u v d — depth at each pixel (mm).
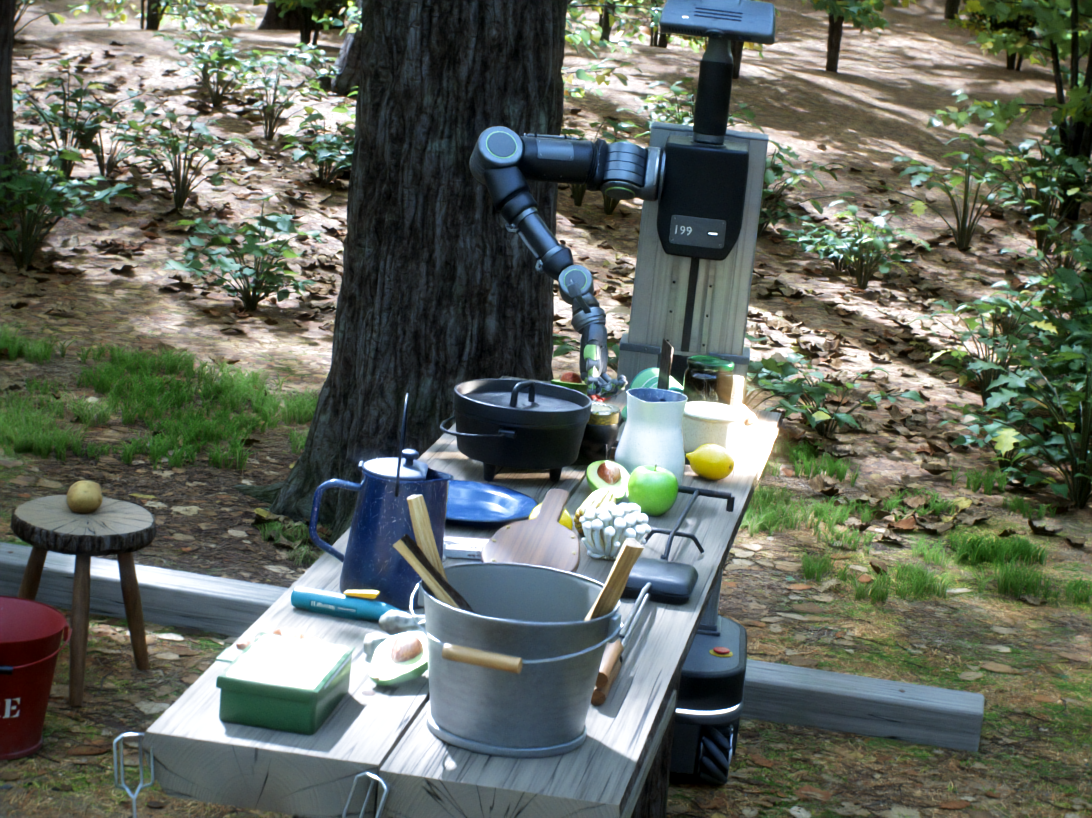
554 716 2913
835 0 16165
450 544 3702
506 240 6263
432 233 6221
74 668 5111
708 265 5071
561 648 2878
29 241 9604
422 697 3085
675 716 4983
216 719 2935
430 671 2955
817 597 6425
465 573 3050
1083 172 12987
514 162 4808
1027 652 6148
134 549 5132
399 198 6234
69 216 9607
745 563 6672
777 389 7979
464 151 6183
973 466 7756
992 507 7540
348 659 3030
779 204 11971
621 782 2872
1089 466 7628
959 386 8840
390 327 6296
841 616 6291
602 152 4879
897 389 8901
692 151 4840
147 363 8098
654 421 4136
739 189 4858
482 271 6252
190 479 6923
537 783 2843
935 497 7440
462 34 6117
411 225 6245
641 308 5100
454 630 2887
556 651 2877
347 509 6367
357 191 6353
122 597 5699
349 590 3359
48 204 9537
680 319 5099
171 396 7680
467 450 4119
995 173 13142
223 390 7868
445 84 6157
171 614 5685
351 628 3317
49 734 4950
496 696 2889
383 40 6201
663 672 3273
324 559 3610
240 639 3226
